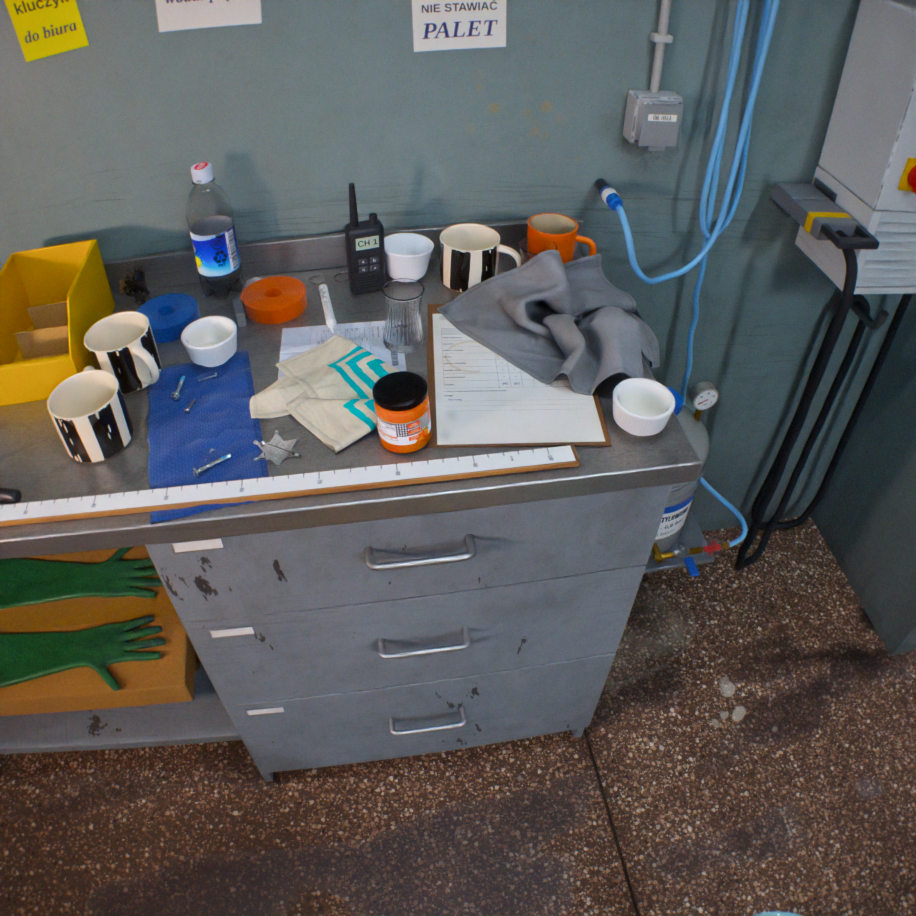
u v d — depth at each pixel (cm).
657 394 93.3
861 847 133.8
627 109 110.6
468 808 143.2
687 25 102.6
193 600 94.8
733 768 148.9
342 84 101.7
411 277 115.3
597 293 111.8
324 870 132.5
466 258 110.6
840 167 115.7
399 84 103.3
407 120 107.7
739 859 134.0
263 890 128.7
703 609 179.8
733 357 154.6
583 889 130.8
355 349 102.2
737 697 161.7
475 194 118.7
